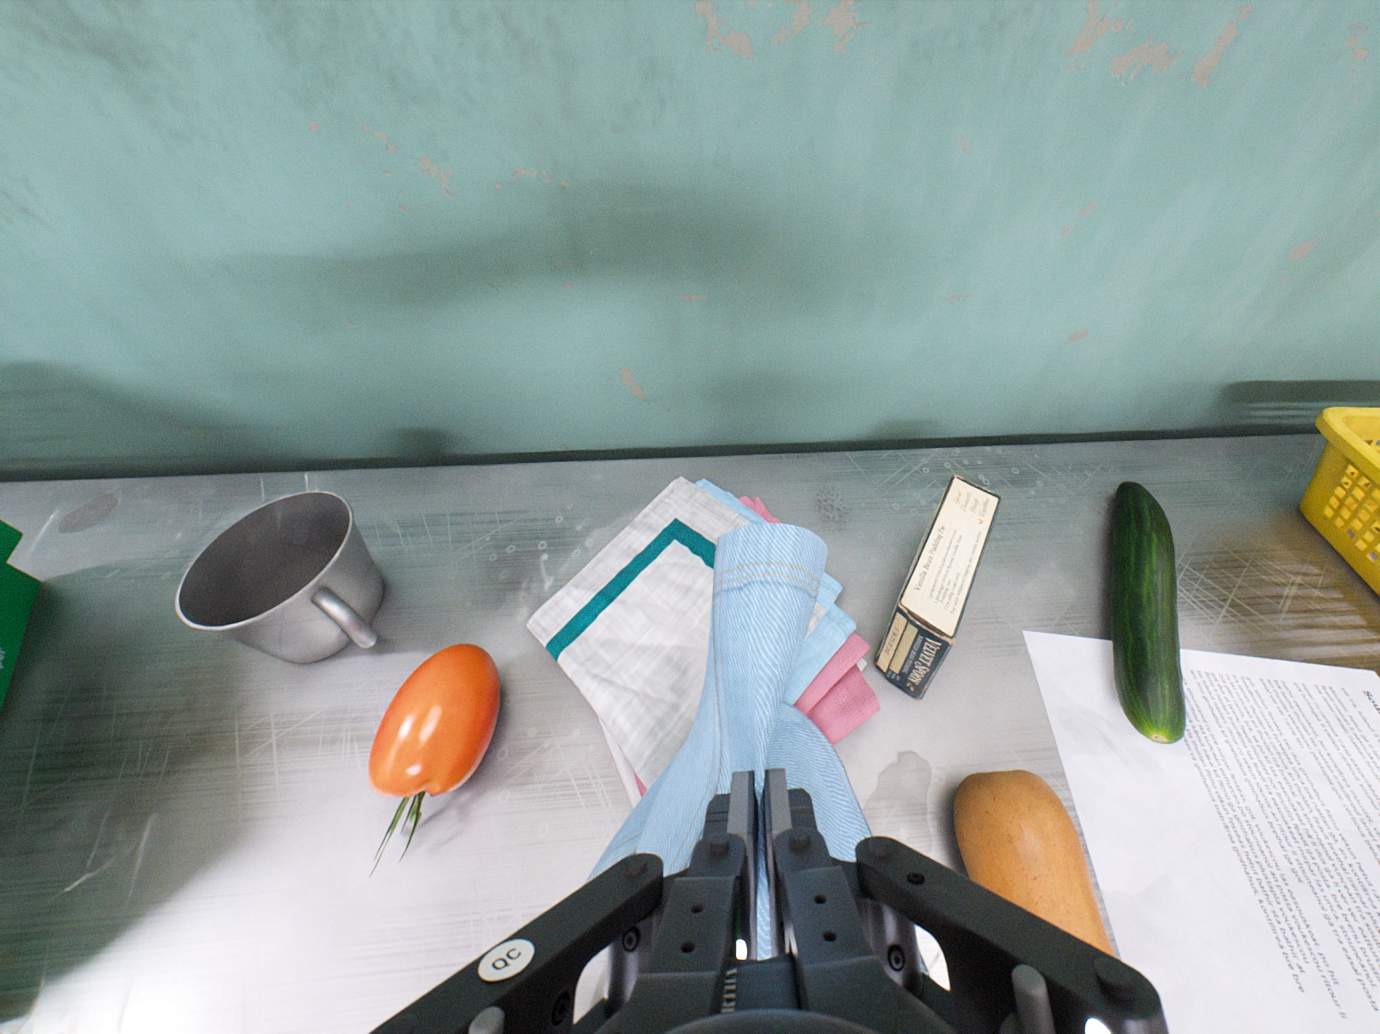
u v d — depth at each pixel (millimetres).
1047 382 472
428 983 228
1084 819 279
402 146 303
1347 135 344
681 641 327
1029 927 90
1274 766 300
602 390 436
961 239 371
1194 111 326
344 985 227
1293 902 257
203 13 257
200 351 381
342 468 472
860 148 324
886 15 280
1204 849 271
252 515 319
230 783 278
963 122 319
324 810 271
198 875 251
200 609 287
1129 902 255
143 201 312
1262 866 267
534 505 418
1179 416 517
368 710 306
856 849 113
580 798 278
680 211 341
